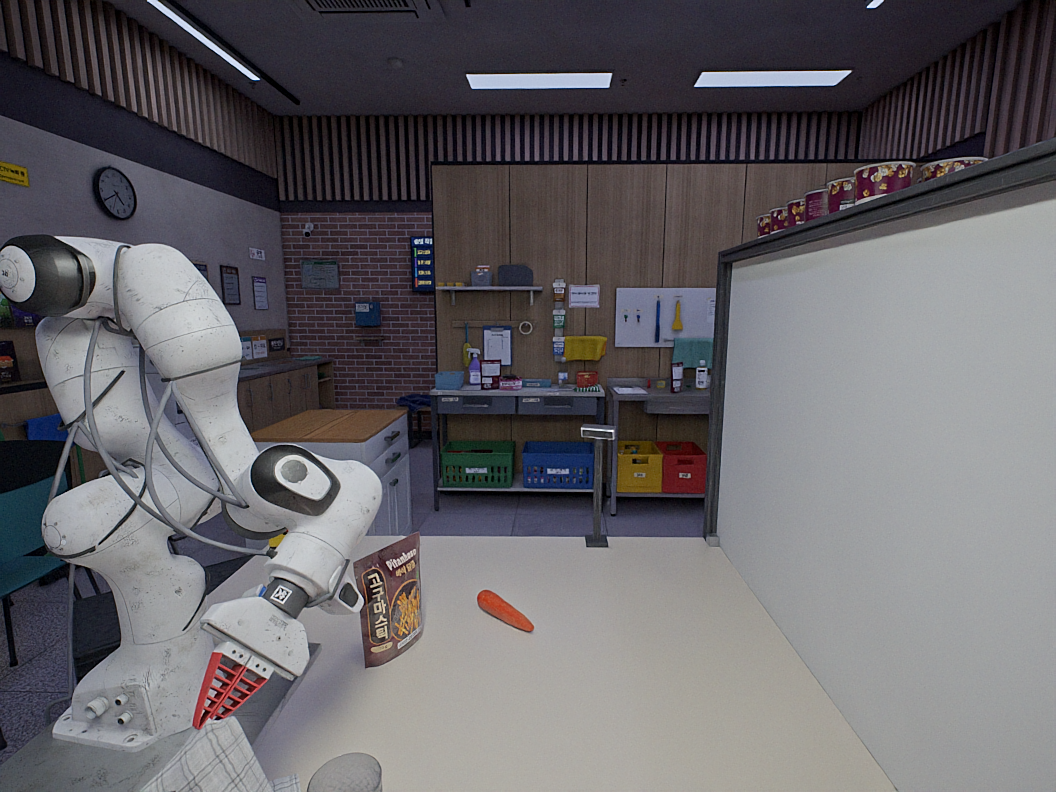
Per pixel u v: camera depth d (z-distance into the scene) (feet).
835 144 17.455
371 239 18.372
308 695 2.959
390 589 3.208
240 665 2.023
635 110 17.159
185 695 2.658
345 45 13.005
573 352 12.809
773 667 3.202
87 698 2.613
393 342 18.929
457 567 4.432
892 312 2.428
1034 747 1.718
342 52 13.358
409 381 19.140
